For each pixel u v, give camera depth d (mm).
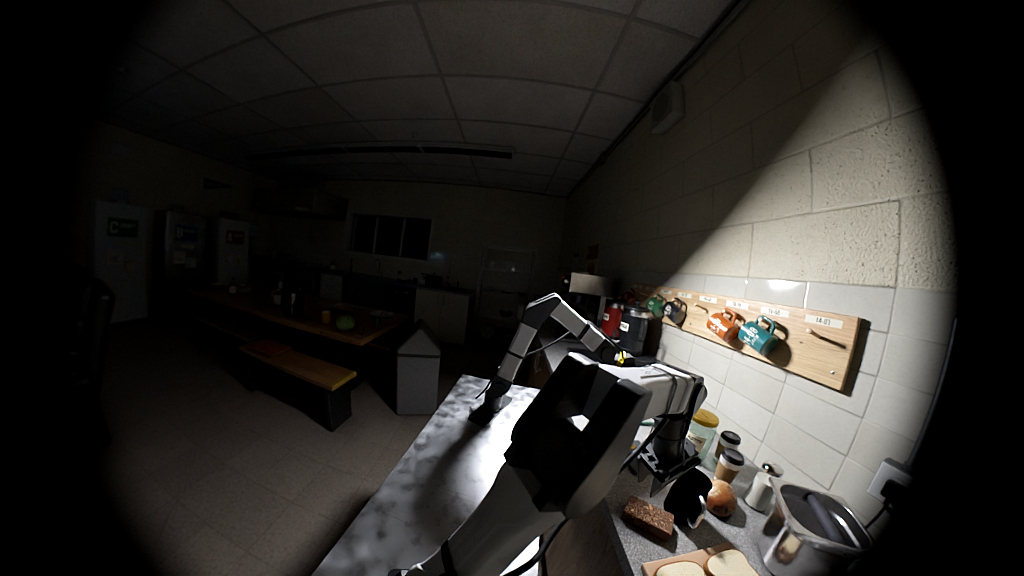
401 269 4288
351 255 4315
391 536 278
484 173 3476
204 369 1469
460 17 954
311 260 4363
